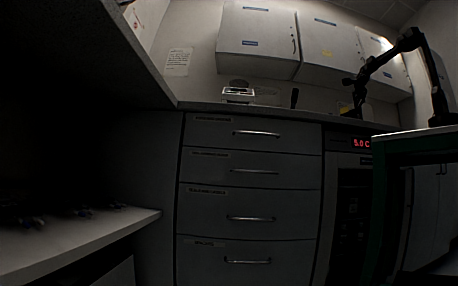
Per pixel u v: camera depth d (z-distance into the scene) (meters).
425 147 0.269
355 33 1.154
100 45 0.259
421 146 0.278
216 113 0.662
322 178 0.656
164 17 1.404
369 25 1.537
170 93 0.543
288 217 0.610
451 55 0.867
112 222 0.347
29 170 0.387
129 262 0.473
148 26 1.198
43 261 0.114
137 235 0.571
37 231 0.166
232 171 0.592
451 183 0.665
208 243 0.584
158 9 1.270
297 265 0.581
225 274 0.567
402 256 0.592
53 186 0.515
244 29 1.088
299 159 0.644
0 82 0.215
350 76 1.117
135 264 0.550
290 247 0.593
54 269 0.128
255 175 0.629
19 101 0.316
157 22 1.329
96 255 0.411
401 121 1.312
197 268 0.566
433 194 0.648
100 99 0.527
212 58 1.336
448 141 0.222
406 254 0.592
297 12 1.147
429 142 0.262
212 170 0.625
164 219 0.587
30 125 0.385
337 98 1.332
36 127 0.417
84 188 0.584
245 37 1.076
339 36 1.131
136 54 0.309
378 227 0.332
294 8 1.485
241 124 0.655
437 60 0.994
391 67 1.124
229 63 1.165
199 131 0.645
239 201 0.613
